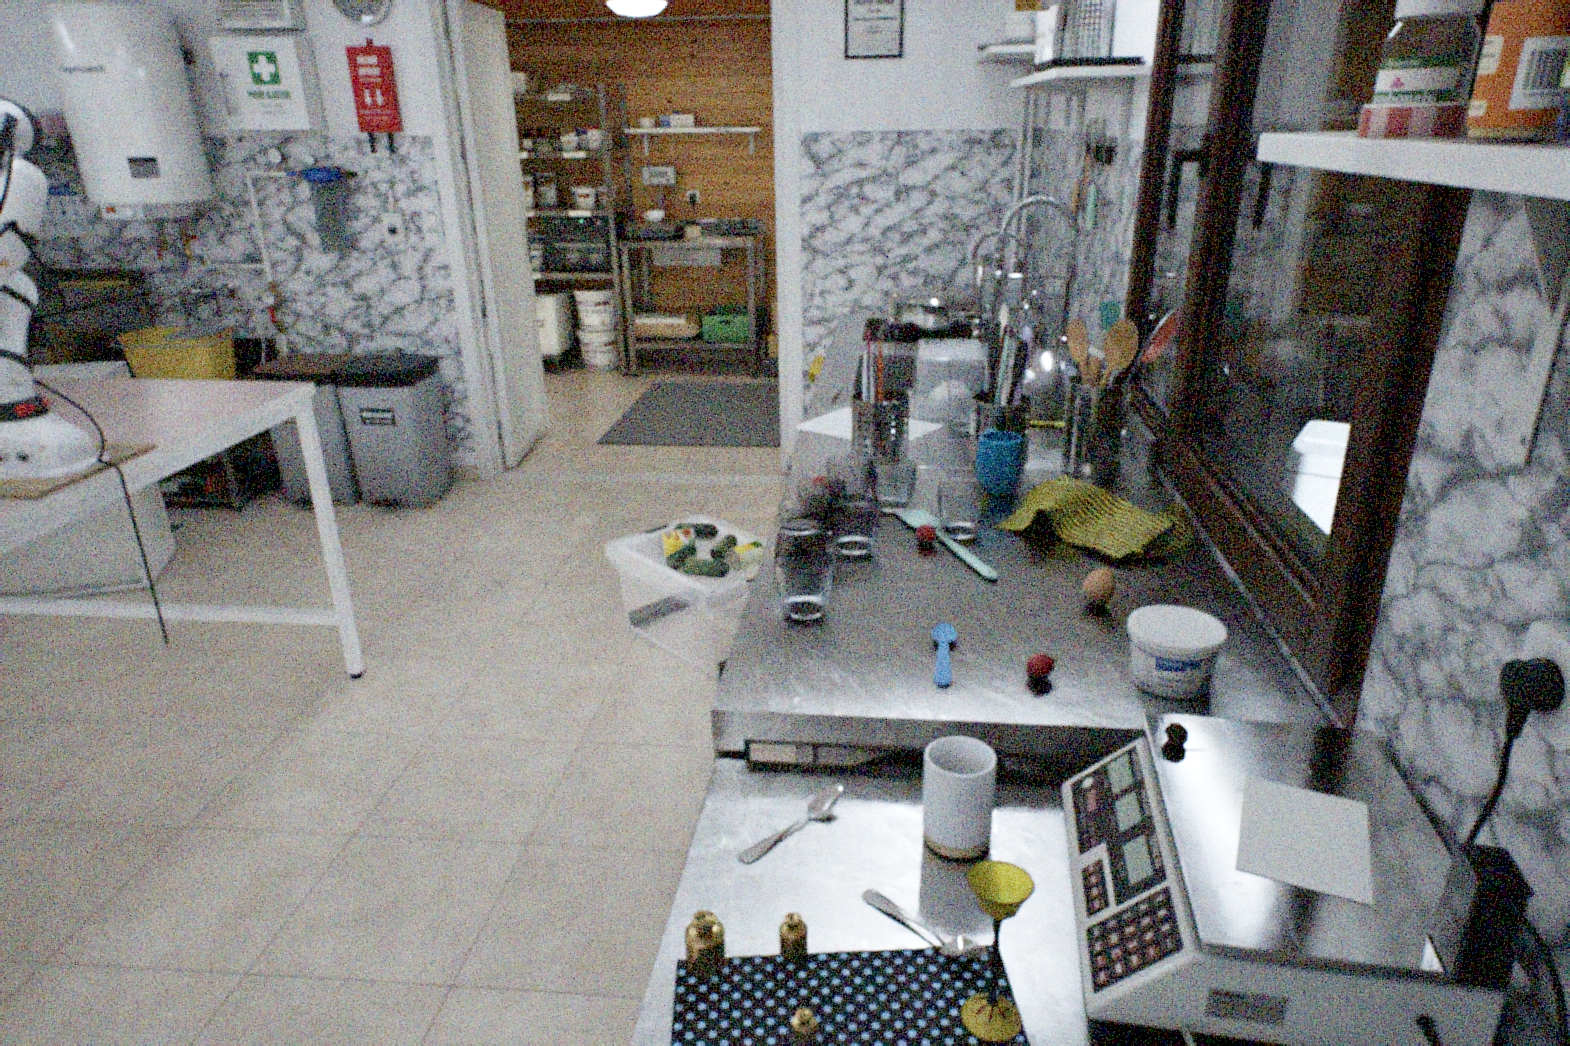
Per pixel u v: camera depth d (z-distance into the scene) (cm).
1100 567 164.0
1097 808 109.1
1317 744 107.8
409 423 436.3
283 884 230.9
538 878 230.9
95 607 314.9
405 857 238.4
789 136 416.5
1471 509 94.3
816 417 247.8
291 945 214.0
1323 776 102.7
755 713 125.9
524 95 619.5
